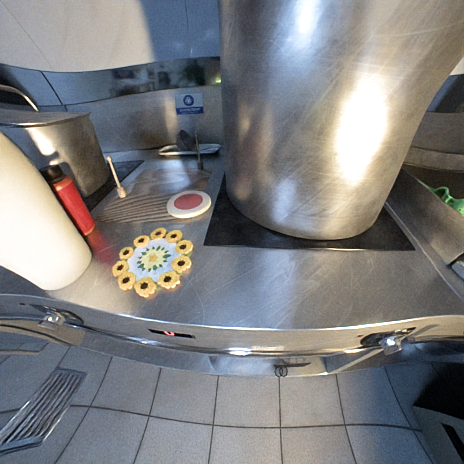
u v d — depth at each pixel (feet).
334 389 2.385
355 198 0.881
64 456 1.859
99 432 1.948
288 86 0.634
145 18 1.568
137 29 1.622
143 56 1.791
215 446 1.886
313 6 0.447
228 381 2.553
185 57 1.824
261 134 0.826
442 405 2.164
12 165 0.540
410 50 0.472
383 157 0.742
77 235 0.871
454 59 0.546
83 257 0.890
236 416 2.164
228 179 1.271
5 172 0.523
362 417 2.066
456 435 1.855
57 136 1.095
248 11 0.544
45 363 2.465
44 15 1.625
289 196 0.940
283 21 0.499
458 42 0.503
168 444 1.884
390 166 0.797
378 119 0.620
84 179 1.399
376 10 0.423
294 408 2.228
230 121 0.957
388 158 0.755
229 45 0.701
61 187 0.859
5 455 1.931
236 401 2.327
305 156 0.783
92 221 1.124
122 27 1.614
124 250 0.998
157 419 2.068
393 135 0.673
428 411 1.966
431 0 0.422
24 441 1.969
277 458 1.810
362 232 1.117
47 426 2.017
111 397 2.207
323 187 0.852
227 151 1.134
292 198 0.941
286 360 2.197
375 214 1.056
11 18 1.676
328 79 0.563
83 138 1.303
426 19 0.438
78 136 1.248
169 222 1.216
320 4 0.440
